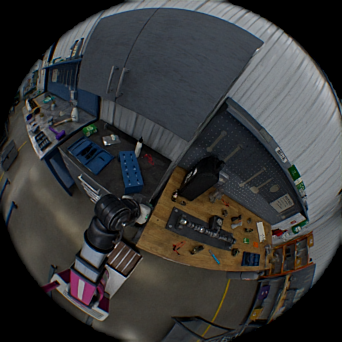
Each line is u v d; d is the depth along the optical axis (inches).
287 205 32.84
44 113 20.71
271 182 29.92
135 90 15.37
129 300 24.13
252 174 31.10
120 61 11.25
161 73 12.47
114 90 15.91
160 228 24.88
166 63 11.09
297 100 11.91
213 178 23.96
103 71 12.79
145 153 36.31
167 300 30.79
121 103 17.78
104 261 8.39
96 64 11.32
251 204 40.43
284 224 44.91
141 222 11.40
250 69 13.46
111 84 14.99
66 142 23.60
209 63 9.69
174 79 12.82
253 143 24.77
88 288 5.04
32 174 28.13
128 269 30.43
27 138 28.33
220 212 36.04
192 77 11.96
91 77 13.76
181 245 24.26
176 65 11.09
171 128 18.98
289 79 9.46
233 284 46.44
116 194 24.71
